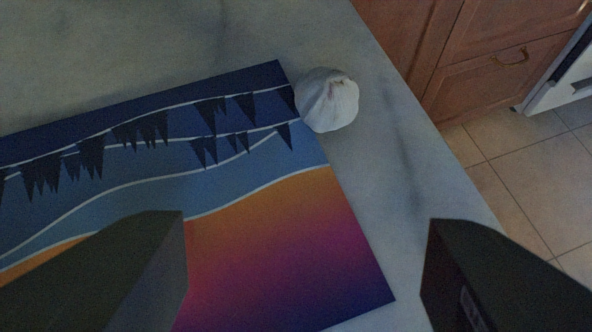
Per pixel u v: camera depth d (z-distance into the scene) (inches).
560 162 53.08
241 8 15.49
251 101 13.06
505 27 37.37
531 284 3.20
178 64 14.05
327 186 11.53
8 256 10.50
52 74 13.86
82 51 14.40
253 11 15.41
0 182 11.61
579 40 43.82
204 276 10.26
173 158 12.00
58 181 11.62
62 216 11.08
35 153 12.11
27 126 12.76
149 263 3.50
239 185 11.55
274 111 12.86
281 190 11.47
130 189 11.49
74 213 11.12
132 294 3.16
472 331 3.10
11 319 2.78
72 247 3.71
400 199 11.45
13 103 13.23
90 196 11.38
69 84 13.62
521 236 47.96
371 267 10.36
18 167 11.86
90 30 14.94
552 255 46.76
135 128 12.55
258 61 14.10
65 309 2.89
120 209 11.18
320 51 14.34
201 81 13.50
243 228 10.90
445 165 12.00
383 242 10.82
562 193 50.79
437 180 11.75
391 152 12.23
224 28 14.94
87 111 13.04
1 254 10.53
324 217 11.05
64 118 12.76
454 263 3.57
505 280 3.25
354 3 28.65
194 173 11.75
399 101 13.21
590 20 41.16
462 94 45.04
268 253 10.56
